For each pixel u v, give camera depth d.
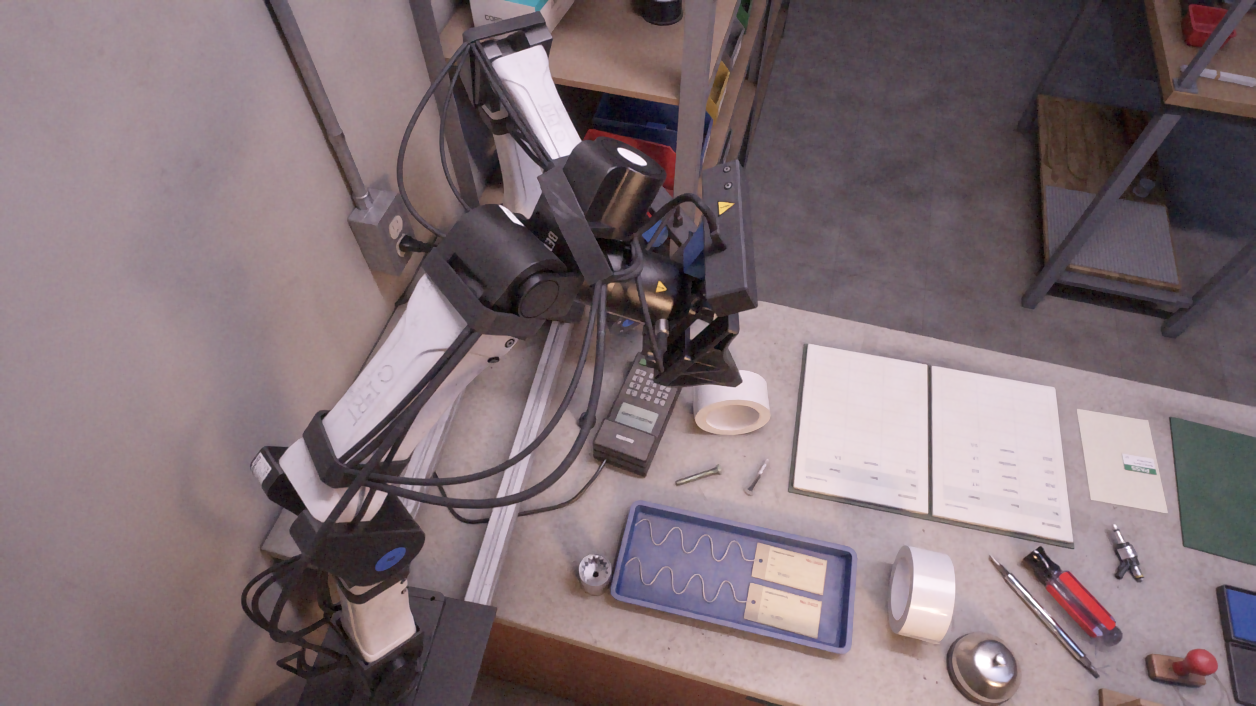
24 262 0.591
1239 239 2.591
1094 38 3.249
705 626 0.940
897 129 2.903
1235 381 2.264
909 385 1.127
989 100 3.006
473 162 1.396
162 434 0.778
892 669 0.913
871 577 0.976
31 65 0.562
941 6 3.378
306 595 1.147
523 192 1.029
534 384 1.102
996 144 2.858
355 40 0.952
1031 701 0.894
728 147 2.023
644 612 0.949
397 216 1.059
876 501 1.022
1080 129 2.639
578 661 1.283
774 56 2.963
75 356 0.655
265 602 1.040
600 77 1.098
